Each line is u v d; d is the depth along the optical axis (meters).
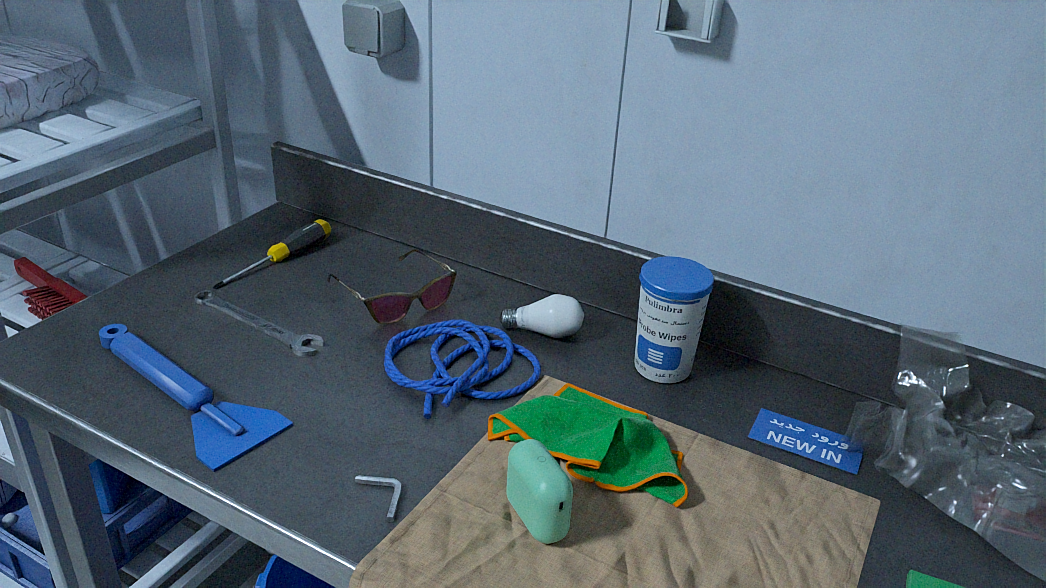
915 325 1.086
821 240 1.098
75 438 0.975
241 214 1.509
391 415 0.996
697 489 0.917
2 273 1.744
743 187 1.119
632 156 1.178
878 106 0.996
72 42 1.659
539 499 0.805
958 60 0.936
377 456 0.937
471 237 1.267
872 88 0.991
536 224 1.200
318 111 1.425
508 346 1.098
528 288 1.247
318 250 1.311
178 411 0.984
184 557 1.697
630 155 1.179
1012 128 0.939
